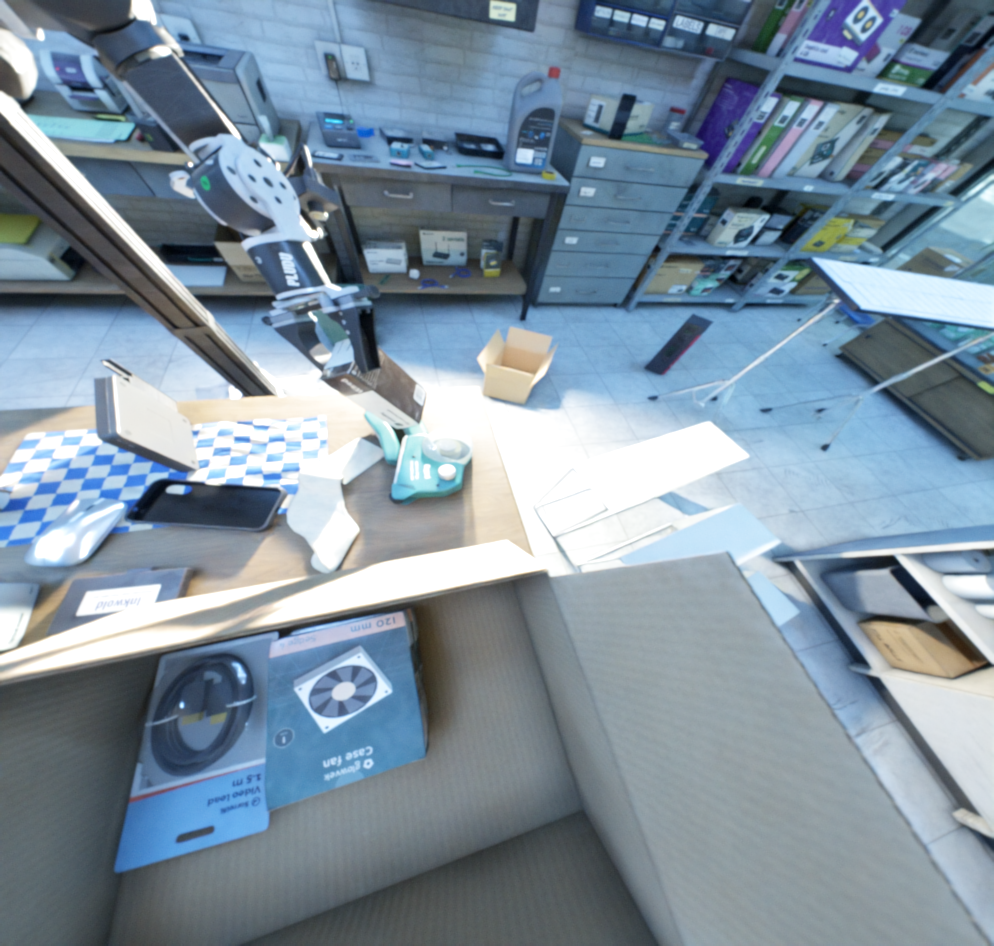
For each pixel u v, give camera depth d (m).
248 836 0.277
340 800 0.295
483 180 1.214
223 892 0.259
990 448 1.658
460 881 0.263
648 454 0.877
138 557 0.387
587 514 1.285
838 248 2.033
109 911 0.245
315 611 0.221
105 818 0.256
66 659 0.193
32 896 0.209
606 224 1.610
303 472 0.450
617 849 0.233
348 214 1.603
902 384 1.908
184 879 0.260
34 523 0.391
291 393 0.820
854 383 2.049
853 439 1.746
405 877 0.276
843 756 0.108
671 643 0.162
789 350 2.170
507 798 0.310
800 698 0.117
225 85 0.943
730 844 0.141
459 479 0.458
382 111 1.325
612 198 1.498
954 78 1.333
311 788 0.256
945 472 1.694
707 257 2.078
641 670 0.179
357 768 0.265
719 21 1.166
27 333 1.429
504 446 1.420
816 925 0.116
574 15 1.175
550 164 1.402
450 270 1.821
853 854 0.107
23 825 0.212
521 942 0.212
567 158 1.394
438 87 1.287
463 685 0.355
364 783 0.303
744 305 2.446
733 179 1.483
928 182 1.704
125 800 0.272
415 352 1.684
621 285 1.993
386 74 1.232
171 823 0.262
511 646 0.381
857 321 2.063
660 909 0.180
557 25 1.190
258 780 0.277
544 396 1.626
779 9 1.165
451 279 1.770
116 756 0.272
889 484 1.593
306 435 0.507
